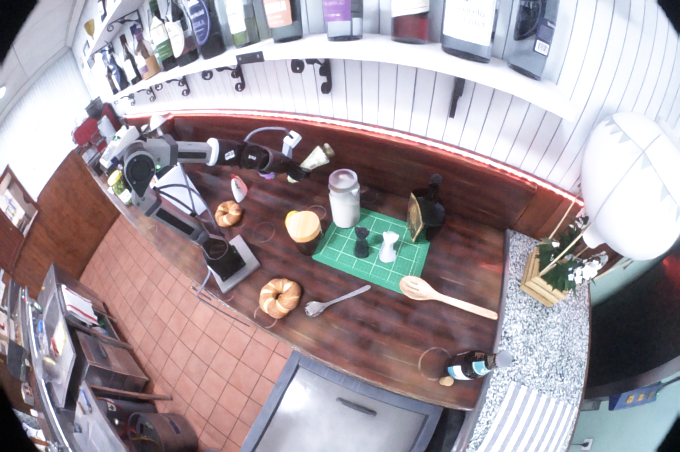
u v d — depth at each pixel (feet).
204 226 1.616
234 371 4.323
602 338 1.651
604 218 0.743
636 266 1.278
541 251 1.533
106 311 4.893
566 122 1.092
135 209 2.743
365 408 1.922
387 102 1.775
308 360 2.193
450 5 0.728
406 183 2.323
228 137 2.948
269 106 2.308
